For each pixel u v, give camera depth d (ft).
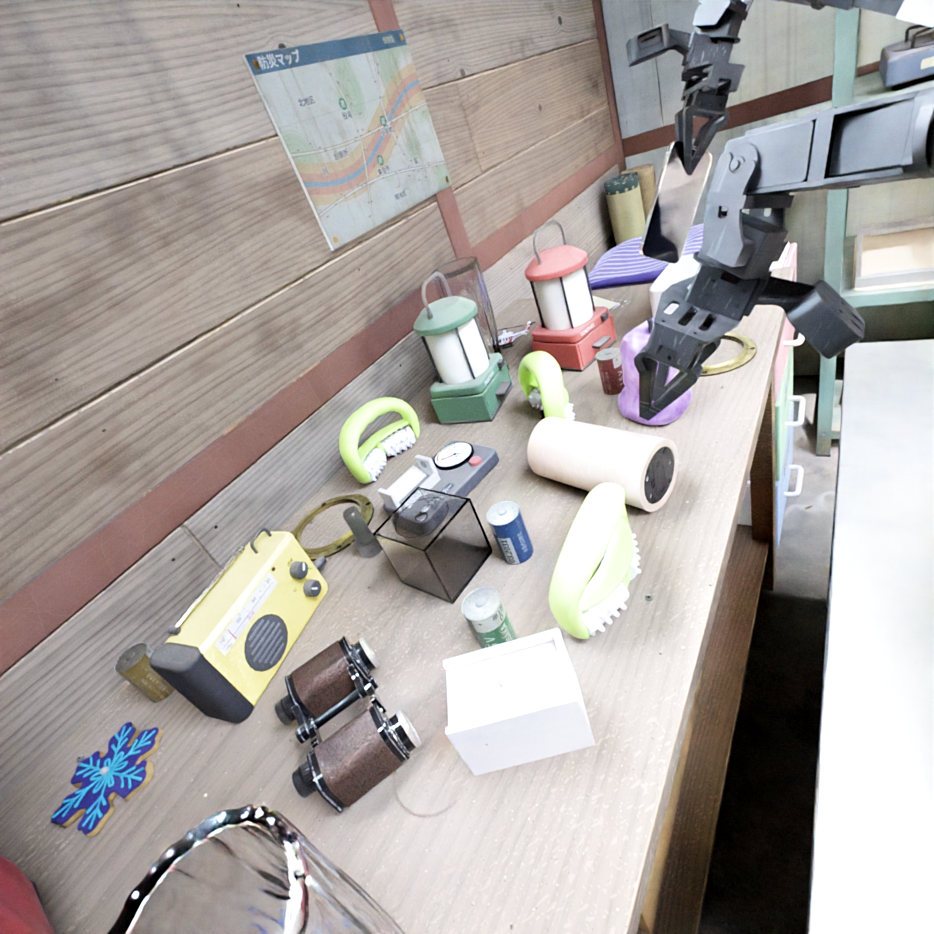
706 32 2.020
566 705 1.107
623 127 5.600
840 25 3.298
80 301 1.774
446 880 1.087
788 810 3.037
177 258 2.024
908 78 3.434
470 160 3.512
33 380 1.684
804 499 4.816
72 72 1.719
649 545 1.635
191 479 2.118
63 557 1.775
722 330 1.252
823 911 1.140
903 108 0.895
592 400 2.448
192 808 1.418
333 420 2.714
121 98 1.838
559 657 1.193
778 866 2.859
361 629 1.754
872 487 1.996
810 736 3.297
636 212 5.086
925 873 1.134
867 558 1.769
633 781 1.120
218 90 2.113
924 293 3.940
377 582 1.919
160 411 2.012
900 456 2.071
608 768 1.158
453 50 3.301
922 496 1.892
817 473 5.013
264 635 1.671
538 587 1.649
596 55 5.056
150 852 1.355
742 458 1.807
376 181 2.816
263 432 2.374
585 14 4.806
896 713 1.387
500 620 1.404
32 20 1.627
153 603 2.034
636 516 1.755
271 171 2.325
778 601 4.097
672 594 1.464
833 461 5.067
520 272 4.138
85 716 1.866
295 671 1.498
